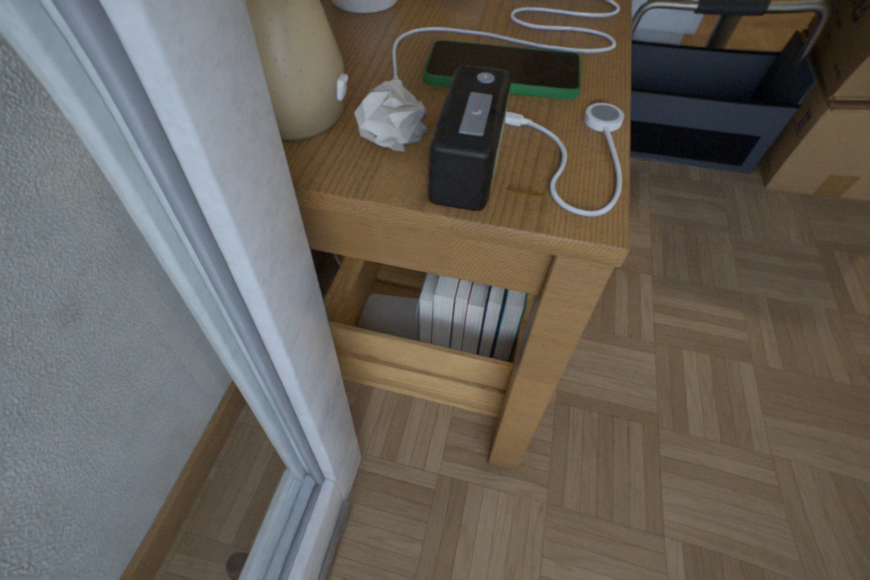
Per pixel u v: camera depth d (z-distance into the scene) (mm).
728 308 944
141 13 185
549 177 405
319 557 615
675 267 1005
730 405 823
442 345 807
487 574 669
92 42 185
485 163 336
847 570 694
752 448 781
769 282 984
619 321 922
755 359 877
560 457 765
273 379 399
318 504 601
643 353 881
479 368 689
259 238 300
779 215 1100
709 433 793
